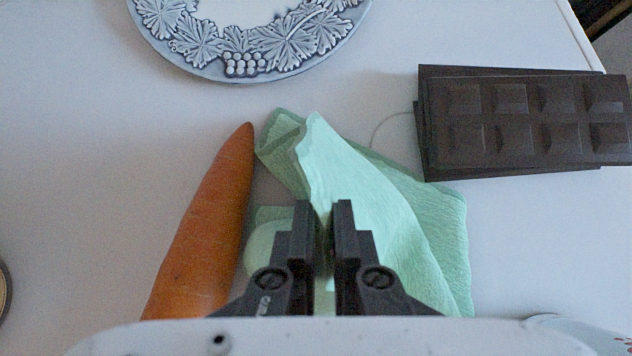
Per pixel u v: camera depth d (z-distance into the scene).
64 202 0.279
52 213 0.278
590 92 0.240
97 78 0.298
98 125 0.290
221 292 0.231
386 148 0.281
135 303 0.264
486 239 0.267
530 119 0.240
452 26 0.299
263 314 0.089
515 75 0.263
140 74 0.297
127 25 0.306
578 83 0.244
